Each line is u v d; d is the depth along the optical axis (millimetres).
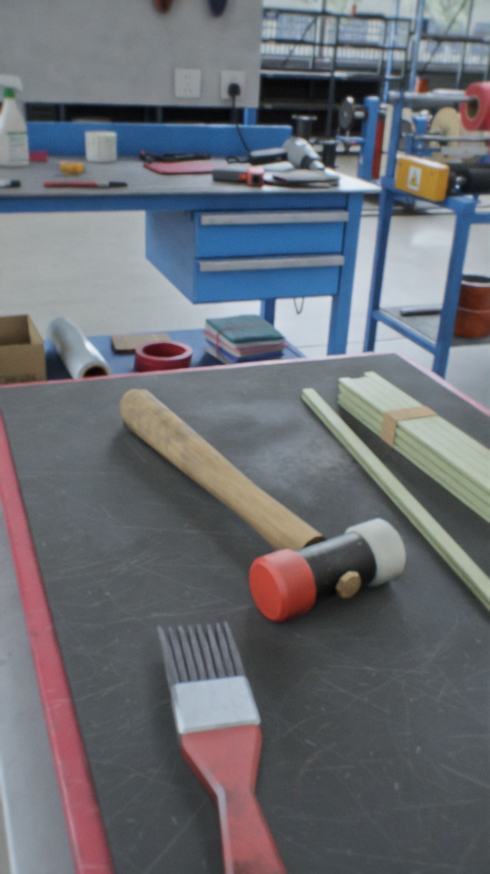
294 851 346
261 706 420
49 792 400
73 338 2593
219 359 2788
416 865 343
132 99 2676
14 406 738
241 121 9565
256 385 811
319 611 493
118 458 658
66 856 369
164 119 9248
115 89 2645
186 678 416
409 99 2920
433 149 2909
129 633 466
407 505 597
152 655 451
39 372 2484
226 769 366
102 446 675
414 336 2974
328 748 397
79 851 344
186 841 347
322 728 409
